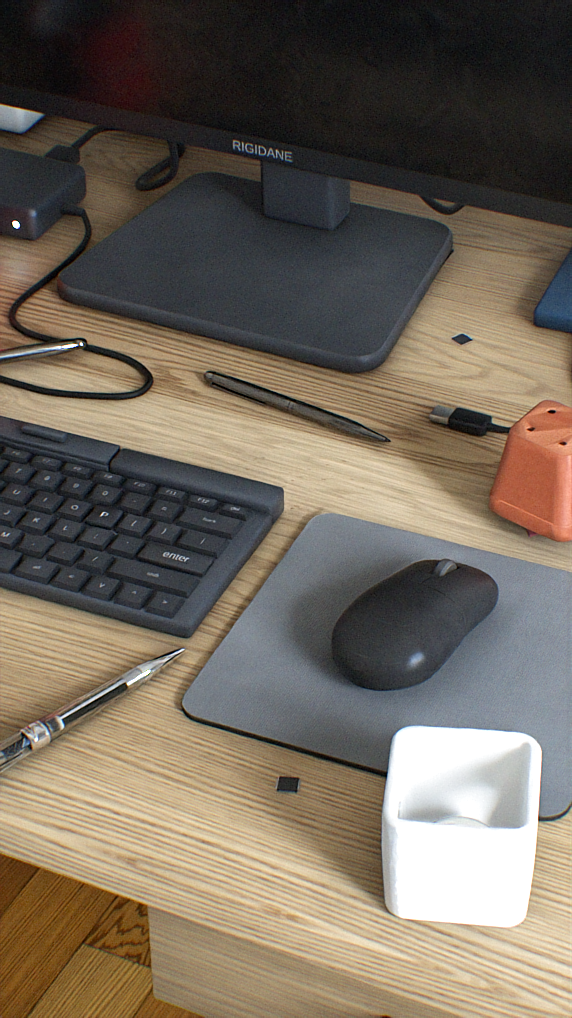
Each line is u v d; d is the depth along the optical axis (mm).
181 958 1165
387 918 1067
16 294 1525
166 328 1488
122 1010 1987
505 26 1355
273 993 1147
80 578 1252
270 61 1442
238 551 1275
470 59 1378
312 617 1240
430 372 1442
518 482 1277
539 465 1263
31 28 1512
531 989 1031
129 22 1474
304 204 1551
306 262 1526
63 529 1288
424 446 1376
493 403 1413
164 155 1682
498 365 1447
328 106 1441
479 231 1585
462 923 1064
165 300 1489
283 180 1548
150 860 1099
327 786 1139
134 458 1336
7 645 1231
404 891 1053
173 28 1461
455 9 1364
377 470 1357
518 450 1268
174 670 1212
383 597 1196
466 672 1202
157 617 1230
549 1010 1023
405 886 1051
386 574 1270
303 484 1346
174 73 1480
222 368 1449
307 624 1235
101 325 1492
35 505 1307
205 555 1267
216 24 1445
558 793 1127
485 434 1386
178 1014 1983
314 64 1429
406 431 1389
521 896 1049
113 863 1106
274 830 1115
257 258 1531
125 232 1562
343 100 1434
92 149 1691
